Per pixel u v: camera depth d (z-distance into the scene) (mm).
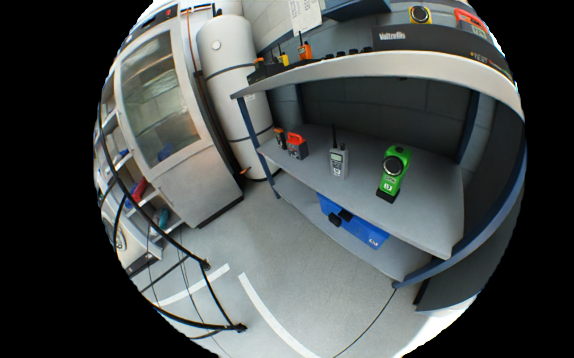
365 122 726
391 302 340
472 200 296
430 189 331
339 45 586
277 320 348
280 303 431
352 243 543
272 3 661
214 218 929
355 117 759
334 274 541
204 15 664
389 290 397
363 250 502
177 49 398
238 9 866
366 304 373
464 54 77
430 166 413
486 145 266
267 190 1178
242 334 240
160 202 874
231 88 806
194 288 414
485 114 234
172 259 548
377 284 444
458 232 187
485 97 208
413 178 390
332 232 612
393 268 393
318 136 804
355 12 379
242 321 315
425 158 458
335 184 445
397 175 272
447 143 429
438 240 201
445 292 148
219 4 695
